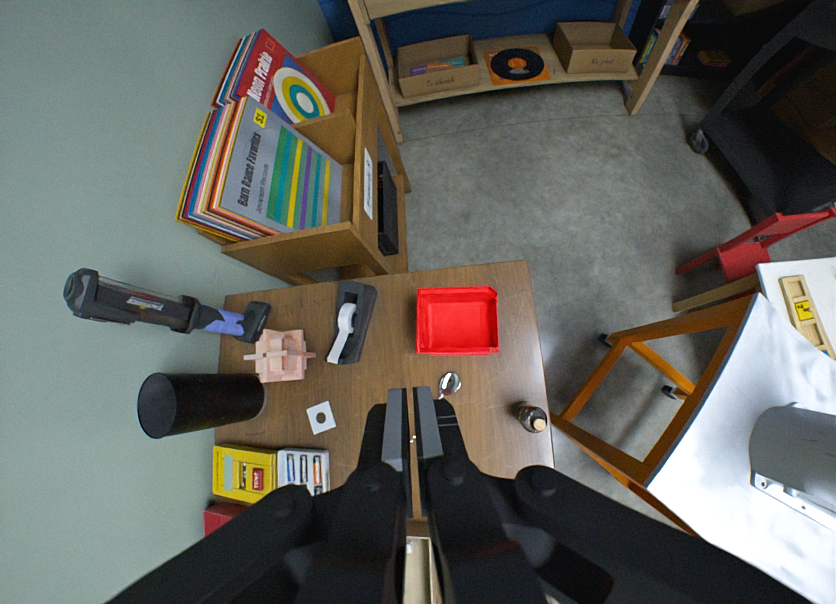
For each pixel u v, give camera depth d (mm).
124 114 371
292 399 522
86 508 269
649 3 1010
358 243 620
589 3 1142
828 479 245
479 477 55
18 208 235
